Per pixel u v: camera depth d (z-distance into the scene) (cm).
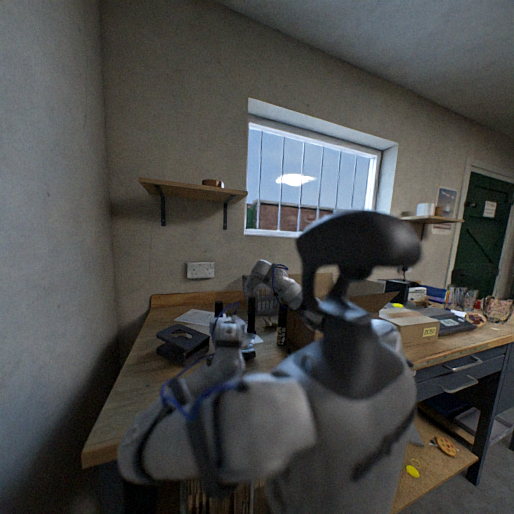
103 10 80.7
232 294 115.6
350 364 21.9
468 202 183.5
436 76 129.4
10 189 39.0
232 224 111.6
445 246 183.9
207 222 106.7
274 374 24.6
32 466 44.0
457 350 72.3
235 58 100.1
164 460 20.5
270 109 114.0
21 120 41.8
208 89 97.9
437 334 77.7
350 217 21.3
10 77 39.2
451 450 104.4
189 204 102.3
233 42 98.7
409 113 145.5
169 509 78.9
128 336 101.2
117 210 92.0
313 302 26.3
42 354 47.3
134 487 98.3
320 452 18.1
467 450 106.7
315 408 19.2
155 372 53.9
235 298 116.6
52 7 51.9
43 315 47.7
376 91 132.6
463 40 106.3
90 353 70.8
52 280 51.0
